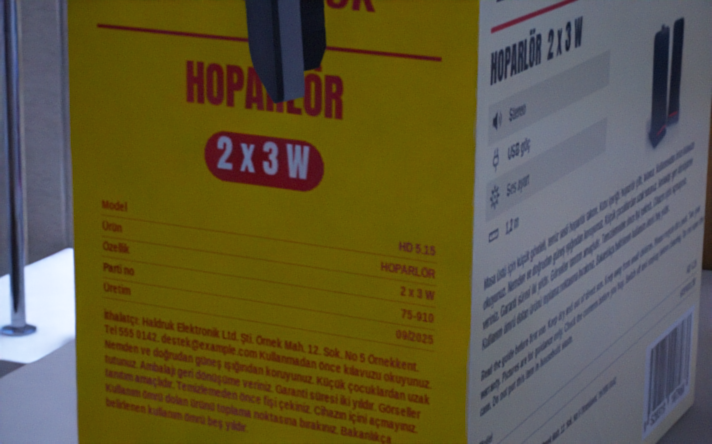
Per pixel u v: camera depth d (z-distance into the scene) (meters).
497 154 0.554
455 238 0.548
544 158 0.589
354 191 0.559
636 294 0.691
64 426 0.746
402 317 0.561
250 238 0.577
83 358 0.611
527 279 0.589
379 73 0.547
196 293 0.589
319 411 0.580
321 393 0.578
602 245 0.649
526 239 0.584
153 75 0.578
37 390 0.784
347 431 0.577
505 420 0.586
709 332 0.867
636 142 0.669
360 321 0.567
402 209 0.553
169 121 0.579
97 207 0.597
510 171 0.565
